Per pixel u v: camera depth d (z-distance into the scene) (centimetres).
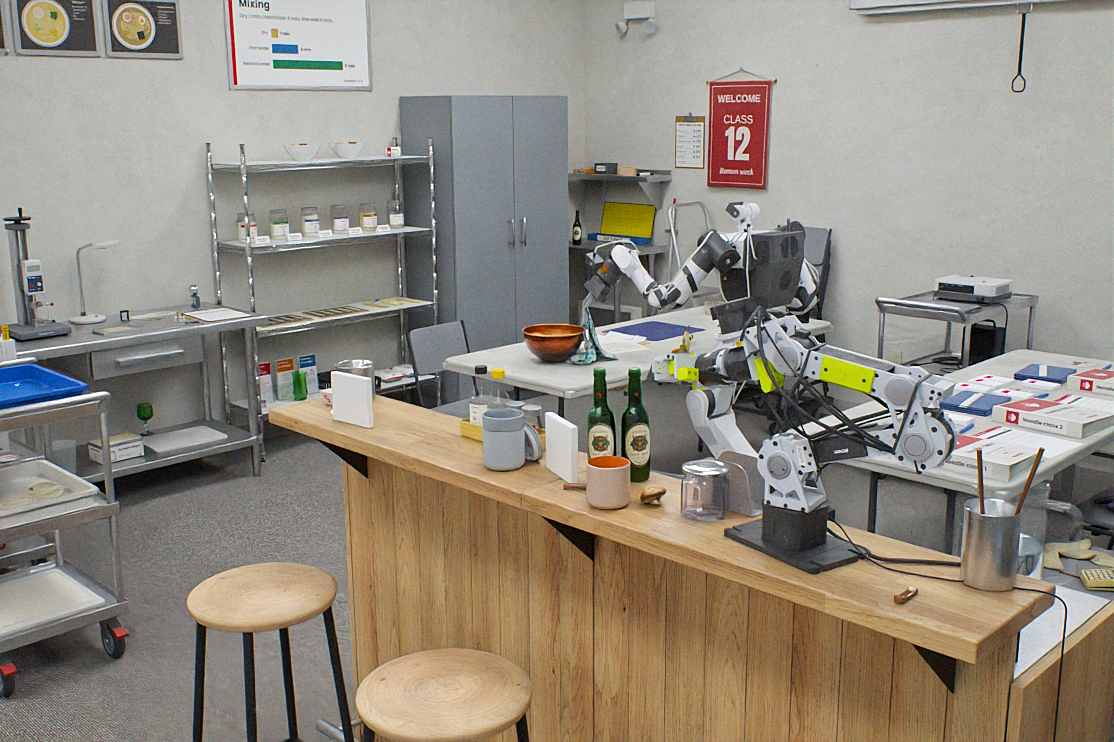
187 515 509.4
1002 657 174.2
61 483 384.1
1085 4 533.7
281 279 620.2
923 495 528.3
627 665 232.8
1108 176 538.7
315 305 638.1
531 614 251.7
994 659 175.2
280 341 625.6
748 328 182.5
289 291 624.9
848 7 605.9
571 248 725.7
